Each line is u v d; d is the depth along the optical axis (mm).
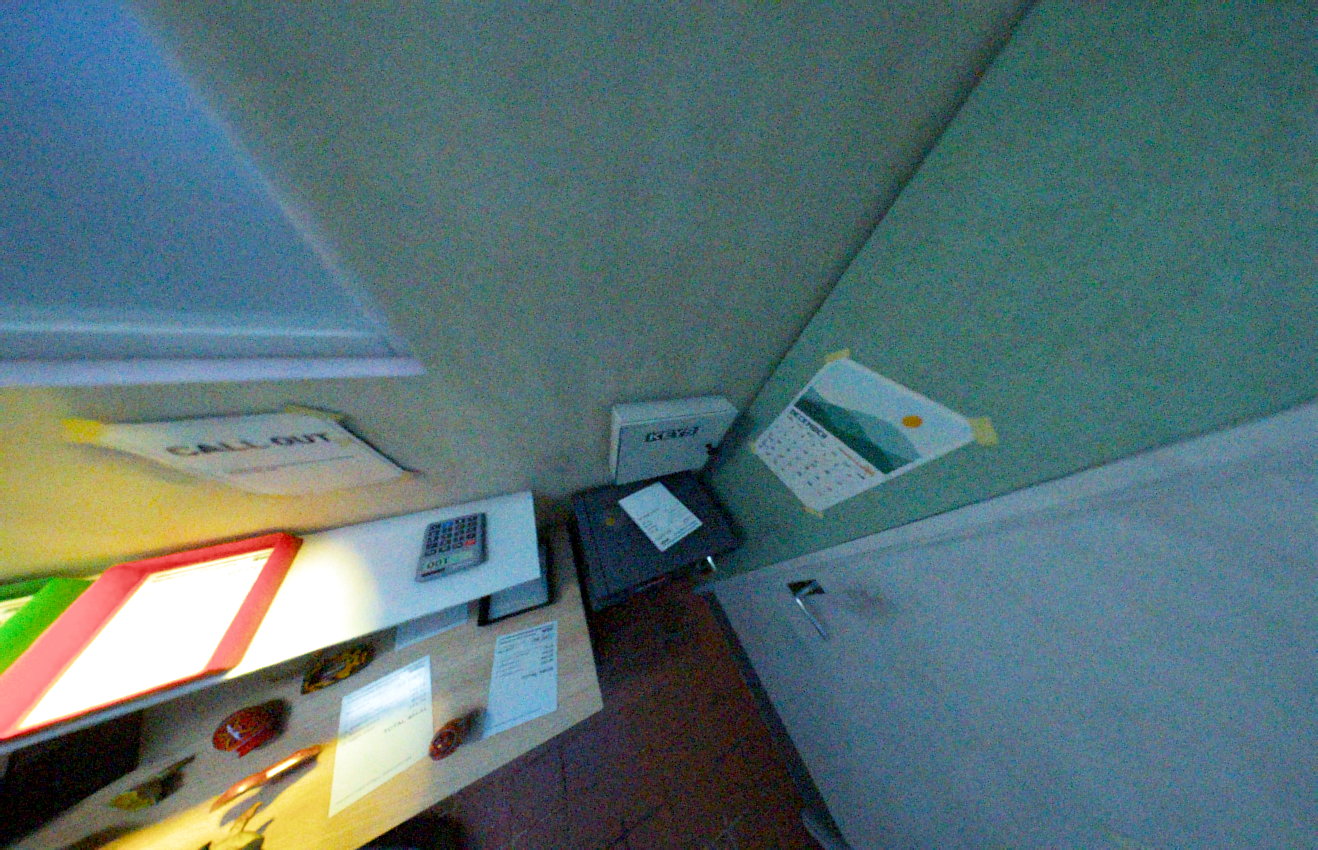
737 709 1117
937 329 347
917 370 375
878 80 251
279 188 216
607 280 316
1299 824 233
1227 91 187
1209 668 254
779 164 279
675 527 721
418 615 446
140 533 381
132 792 434
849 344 449
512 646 685
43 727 294
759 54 212
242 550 467
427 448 437
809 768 883
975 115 284
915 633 488
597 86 198
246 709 518
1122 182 224
